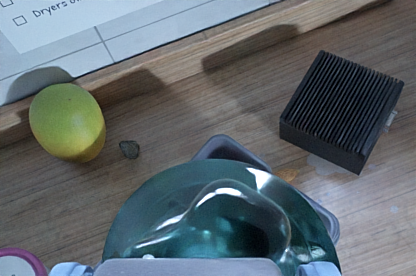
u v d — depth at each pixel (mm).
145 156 596
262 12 587
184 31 585
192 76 635
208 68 633
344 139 504
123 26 545
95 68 590
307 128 524
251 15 588
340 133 510
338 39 624
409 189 529
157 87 632
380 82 525
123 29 549
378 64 600
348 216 527
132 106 630
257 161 483
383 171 542
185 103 620
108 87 599
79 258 554
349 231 520
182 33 587
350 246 513
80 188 592
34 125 531
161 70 604
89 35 540
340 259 509
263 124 590
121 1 510
